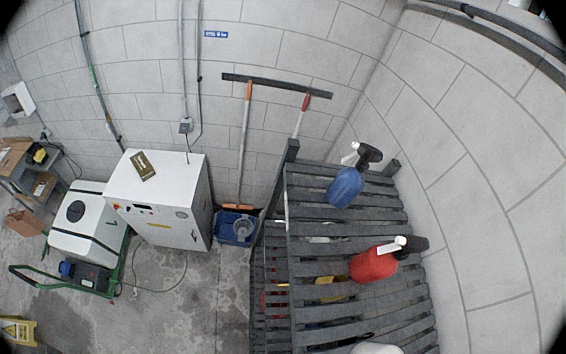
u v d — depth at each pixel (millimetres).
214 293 1524
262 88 908
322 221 1002
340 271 416
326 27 650
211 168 1404
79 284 857
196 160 1161
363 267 369
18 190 888
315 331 323
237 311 1474
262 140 1205
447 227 418
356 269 391
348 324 341
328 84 893
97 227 998
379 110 780
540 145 157
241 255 1806
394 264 323
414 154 576
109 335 967
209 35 653
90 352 775
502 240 244
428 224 490
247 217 1788
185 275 1549
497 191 275
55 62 485
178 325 1260
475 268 301
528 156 190
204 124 1070
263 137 1185
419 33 479
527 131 187
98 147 1096
